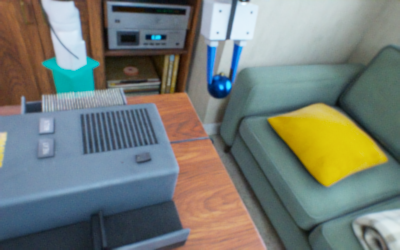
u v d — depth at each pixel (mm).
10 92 1319
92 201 360
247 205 1394
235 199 496
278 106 1340
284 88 1259
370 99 1286
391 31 1456
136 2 1281
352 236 883
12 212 317
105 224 388
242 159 1354
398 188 1120
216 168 541
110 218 396
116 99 555
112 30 1330
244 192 1450
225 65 1375
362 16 1481
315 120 1122
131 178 359
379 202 1075
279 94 1273
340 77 1387
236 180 1500
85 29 1234
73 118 414
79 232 373
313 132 1077
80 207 359
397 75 1187
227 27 537
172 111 644
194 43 1626
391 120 1202
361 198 1033
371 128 1292
